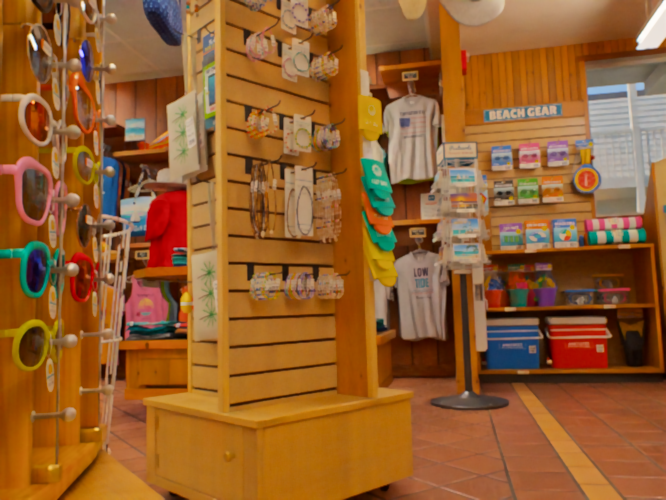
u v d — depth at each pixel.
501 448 2.331
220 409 1.572
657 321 4.027
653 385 3.877
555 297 4.263
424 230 4.552
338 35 1.933
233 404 1.602
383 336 3.051
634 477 1.905
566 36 4.599
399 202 4.902
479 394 3.713
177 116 1.989
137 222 5.126
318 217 1.882
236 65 1.703
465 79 4.890
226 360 1.583
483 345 3.726
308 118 1.745
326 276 1.781
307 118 1.742
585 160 4.537
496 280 4.412
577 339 4.185
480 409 3.172
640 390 3.683
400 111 4.730
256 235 1.648
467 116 4.821
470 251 3.354
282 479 1.493
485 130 4.794
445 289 4.554
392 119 4.747
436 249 4.806
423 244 4.810
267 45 1.790
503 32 4.499
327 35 1.973
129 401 3.849
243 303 1.642
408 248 4.853
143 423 3.072
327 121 1.935
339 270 1.876
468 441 2.461
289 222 1.728
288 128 1.756
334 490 1.608
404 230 4.851
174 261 3.240
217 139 1.649
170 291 5.234
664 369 4.146
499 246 4.686
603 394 3.571
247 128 1.671
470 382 3.382
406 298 4.579
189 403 1.747
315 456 1.573
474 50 4.805
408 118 4.716
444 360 4.711
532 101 4.765
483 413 3.072
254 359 1.650
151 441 1.842
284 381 1.715
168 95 5.420
